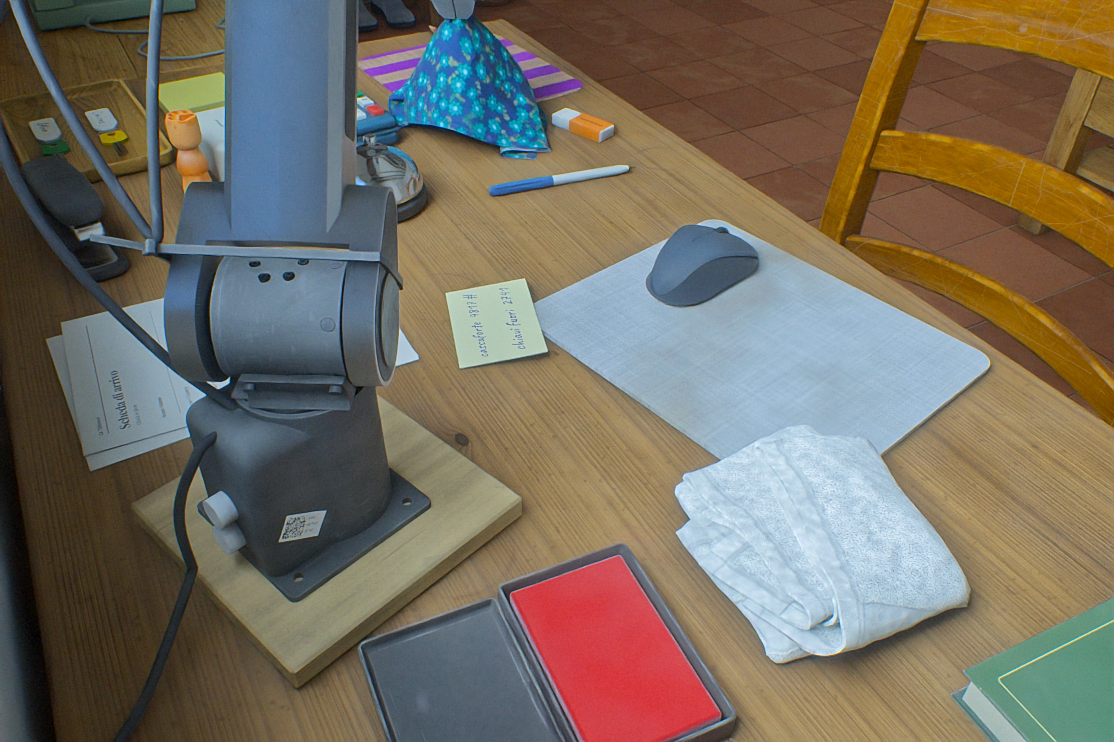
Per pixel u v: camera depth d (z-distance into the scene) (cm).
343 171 41.0
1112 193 241.6
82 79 105.7
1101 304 201.6
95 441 55.2
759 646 45.2
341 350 39.9
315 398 42.0
